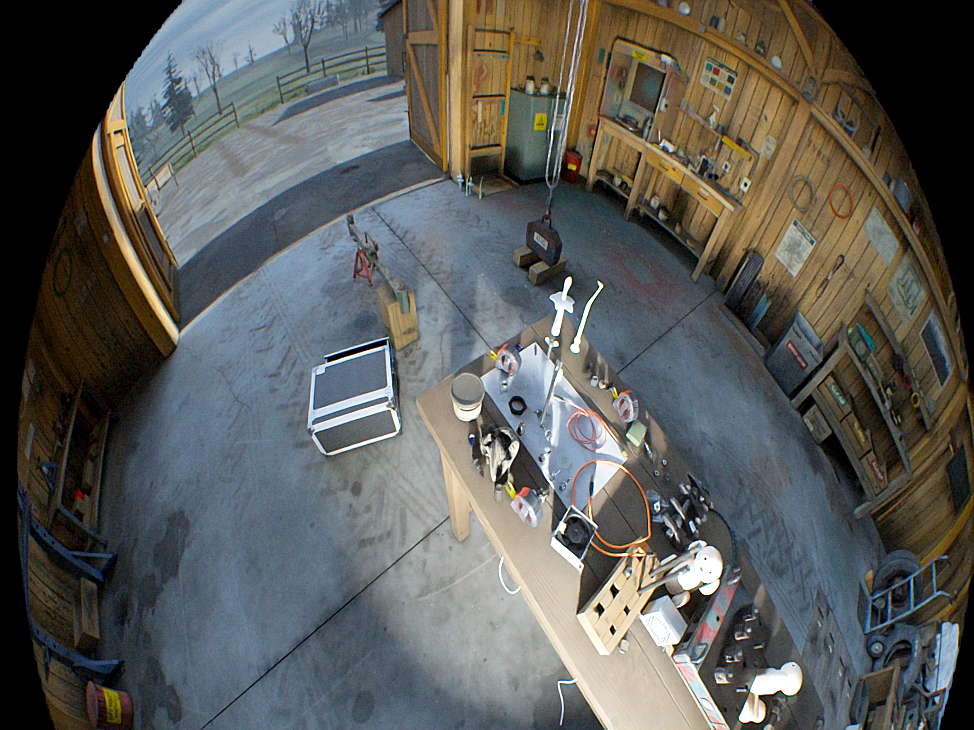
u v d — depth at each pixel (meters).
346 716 1.097
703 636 0.505
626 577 0.595
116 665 0.799
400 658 1.223
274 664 1.123
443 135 2.802
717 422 1.959
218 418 1.586
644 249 2.885
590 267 2.533
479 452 0.723
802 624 1.388
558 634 0.580
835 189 1.191
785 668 0.426
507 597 1.373
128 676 0.842
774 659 0.569
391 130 4.147
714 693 0.461
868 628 1.307
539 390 0.812
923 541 1.084
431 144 3.282
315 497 1.461
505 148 3.029
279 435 1.581
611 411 0.814
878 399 1.302
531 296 2.242
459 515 1.194
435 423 0.744
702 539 0.688
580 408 0.793
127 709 0.729
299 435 1.593
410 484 1.544
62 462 0.634
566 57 2.570
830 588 1.501
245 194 3.178
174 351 1.811
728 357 2.320
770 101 1.319
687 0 1.257
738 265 2.559
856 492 1.964
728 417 2.001
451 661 1.243
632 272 2.615
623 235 2.946
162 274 1.747
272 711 1.041
